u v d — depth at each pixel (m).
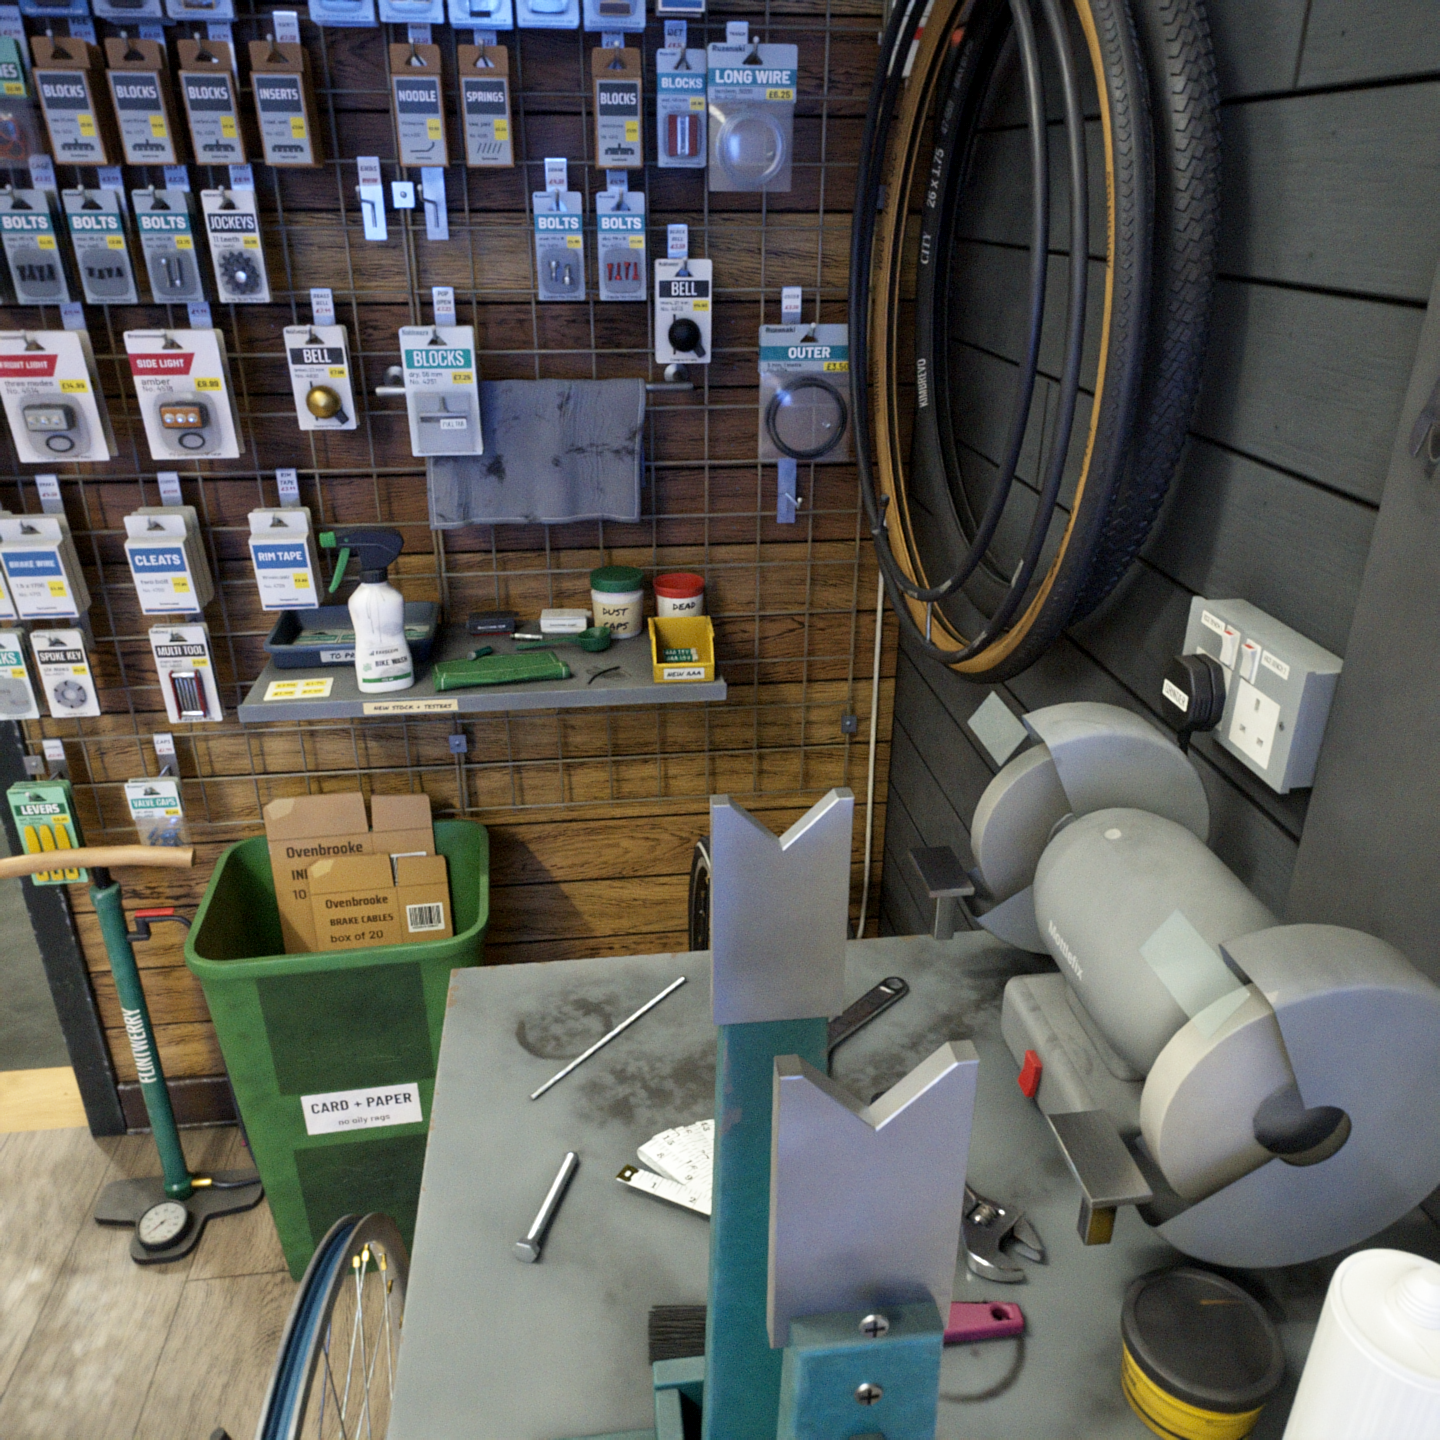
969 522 1.386
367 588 1.393
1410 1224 0.694
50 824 1.634
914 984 0.899
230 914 1.652
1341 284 0.742
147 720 1.716
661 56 1.345
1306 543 0.790
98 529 1.596
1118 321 0.817
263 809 1.700
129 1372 1.597
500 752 1.809
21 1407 1.551
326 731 1.758
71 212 1.334
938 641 1.260
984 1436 0.575
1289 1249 0.621
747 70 1.318
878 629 1.783
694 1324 0.620
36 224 1.335
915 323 1.425
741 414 1.644
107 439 1.431
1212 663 0.829
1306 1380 0.388
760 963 0.365
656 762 1.850
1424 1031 0.568
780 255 1.564
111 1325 1.662
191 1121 2.002
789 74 1.325
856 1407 0.268
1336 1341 0.368
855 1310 0.267
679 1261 0.667
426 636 1.520
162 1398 1.563
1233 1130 0.600
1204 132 0.807
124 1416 1.540
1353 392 0.736
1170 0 0.821
